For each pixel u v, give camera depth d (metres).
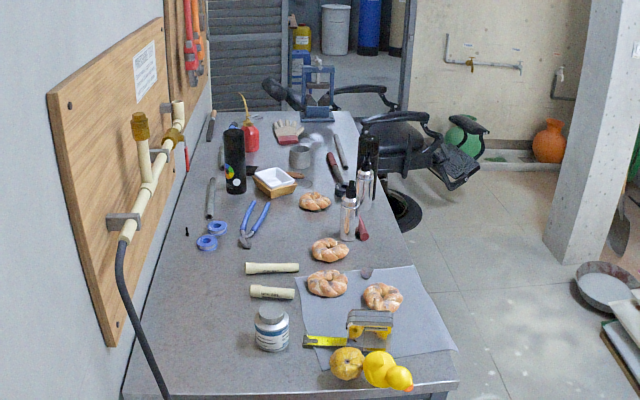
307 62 5.298
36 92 0.564
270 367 0.934
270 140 1.943
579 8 3.500
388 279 1.190
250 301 1.104
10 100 0.495
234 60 3.405
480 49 3.636
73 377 0.657
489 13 3.496
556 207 2.773
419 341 1.005
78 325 0.699
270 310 0.957
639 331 1.869
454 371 0.933
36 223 0.574
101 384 0.774
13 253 0.508
